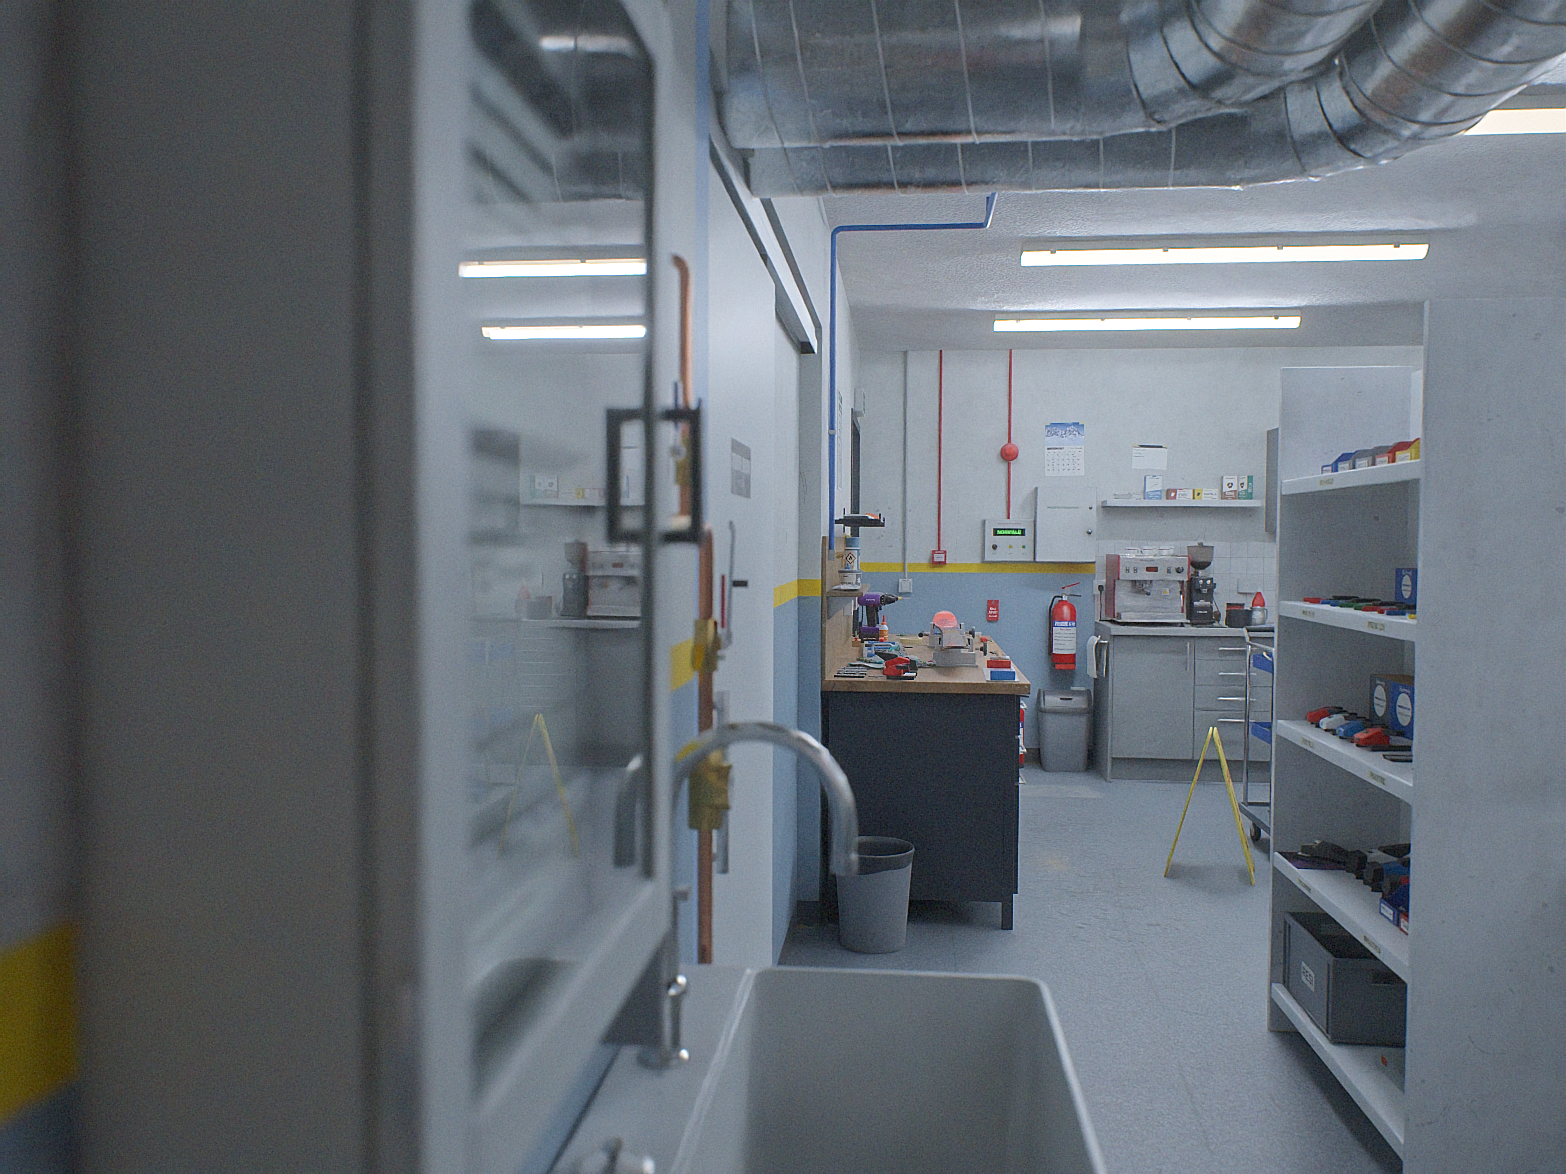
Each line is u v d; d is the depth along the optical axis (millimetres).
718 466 2216
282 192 435
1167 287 5747
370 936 447
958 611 7739
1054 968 4026
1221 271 5401
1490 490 2483
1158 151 2348
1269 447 7452
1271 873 3510
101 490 446
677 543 856
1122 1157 2793
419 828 439
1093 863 5340
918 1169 1536
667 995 1265
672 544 856
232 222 437
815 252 4000
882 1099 1542
